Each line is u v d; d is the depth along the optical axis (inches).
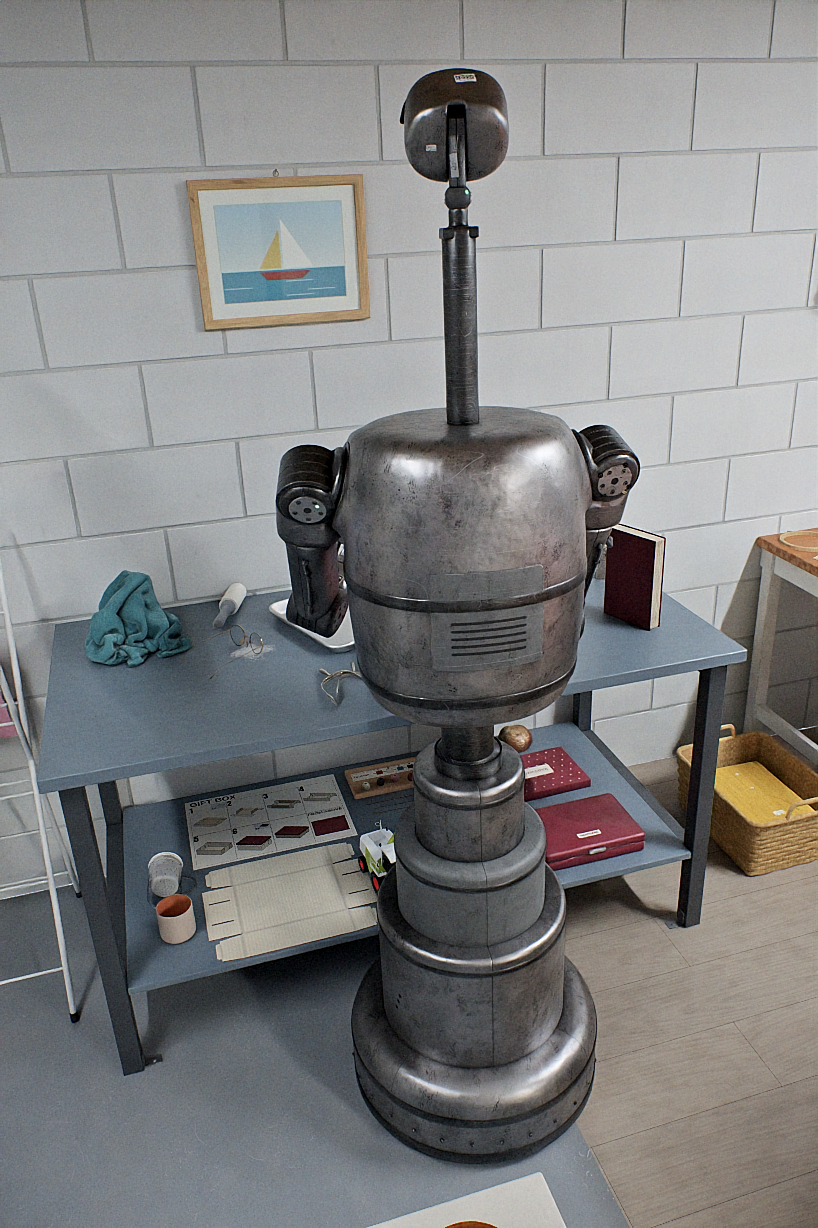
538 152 90.38
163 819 100.59
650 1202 70.40
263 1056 83.72
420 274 91.53
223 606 92.89
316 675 81.68
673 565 113.25
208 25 78.72
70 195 80.50
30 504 89.16
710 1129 75.63
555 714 116.64
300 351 91.15
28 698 96.47
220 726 74.38
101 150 79.91
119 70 78.12
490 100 51.42
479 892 67.45
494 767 68.05
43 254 81.60
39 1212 71.49
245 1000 89.65
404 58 83.94
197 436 91.25
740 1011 86.24
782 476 112.92
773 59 93.67
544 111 89.17
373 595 58.39
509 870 67.72
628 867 90.68
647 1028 84.90
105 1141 76.71
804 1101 77.60
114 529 92.34
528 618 57.73
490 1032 70.90
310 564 65.11
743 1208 69.73
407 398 95.87
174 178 82.29
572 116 90.03
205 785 106.15
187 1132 77.16
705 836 91.92
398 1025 74.80
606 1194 71.09
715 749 87.91
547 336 97.68
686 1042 83.36
